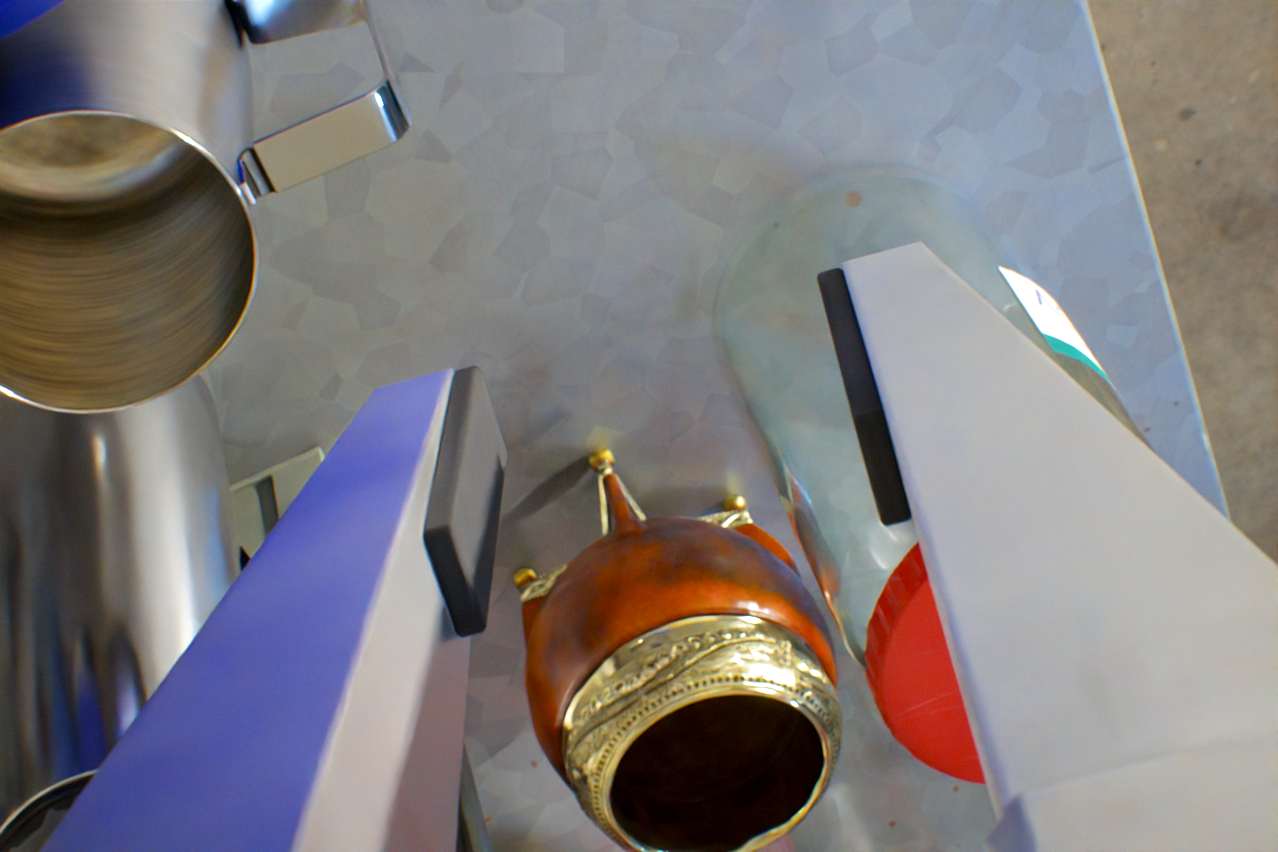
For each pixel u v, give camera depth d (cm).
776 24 69.3
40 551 60.1
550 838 84.3
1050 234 75.3
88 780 53.4
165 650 57.3
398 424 17.7
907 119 72.0
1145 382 79.3
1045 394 14.3
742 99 70.4
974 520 12.7
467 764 75.2
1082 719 10.1
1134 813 8.6
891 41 70.4
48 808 53.2
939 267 17.7
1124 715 10.0
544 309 72.7
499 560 77.4
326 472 17.0
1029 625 11.2
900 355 15.9
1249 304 189.4
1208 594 10.9
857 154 72.2
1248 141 181.1
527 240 71.3
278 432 73.0
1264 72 178.1
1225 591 10.9
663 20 68.5
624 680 67.8
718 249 73.0
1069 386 14.3
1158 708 10.0
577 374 74.2
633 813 70.8
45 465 62.8
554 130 69.6
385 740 13.3
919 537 14.7
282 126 67.6
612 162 70.6
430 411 17.8
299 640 13.8
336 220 69.6
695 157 71.1
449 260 71.1
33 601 58.8
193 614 59.0
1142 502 12.2
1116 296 77.1
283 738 12.4
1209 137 180.1
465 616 16.1
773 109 70.8
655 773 74.4
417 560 15.5
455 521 16.1
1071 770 9.7
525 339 73.2
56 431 63.8
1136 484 12.5
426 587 15.6
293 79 66.9
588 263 72.2
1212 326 189.7
